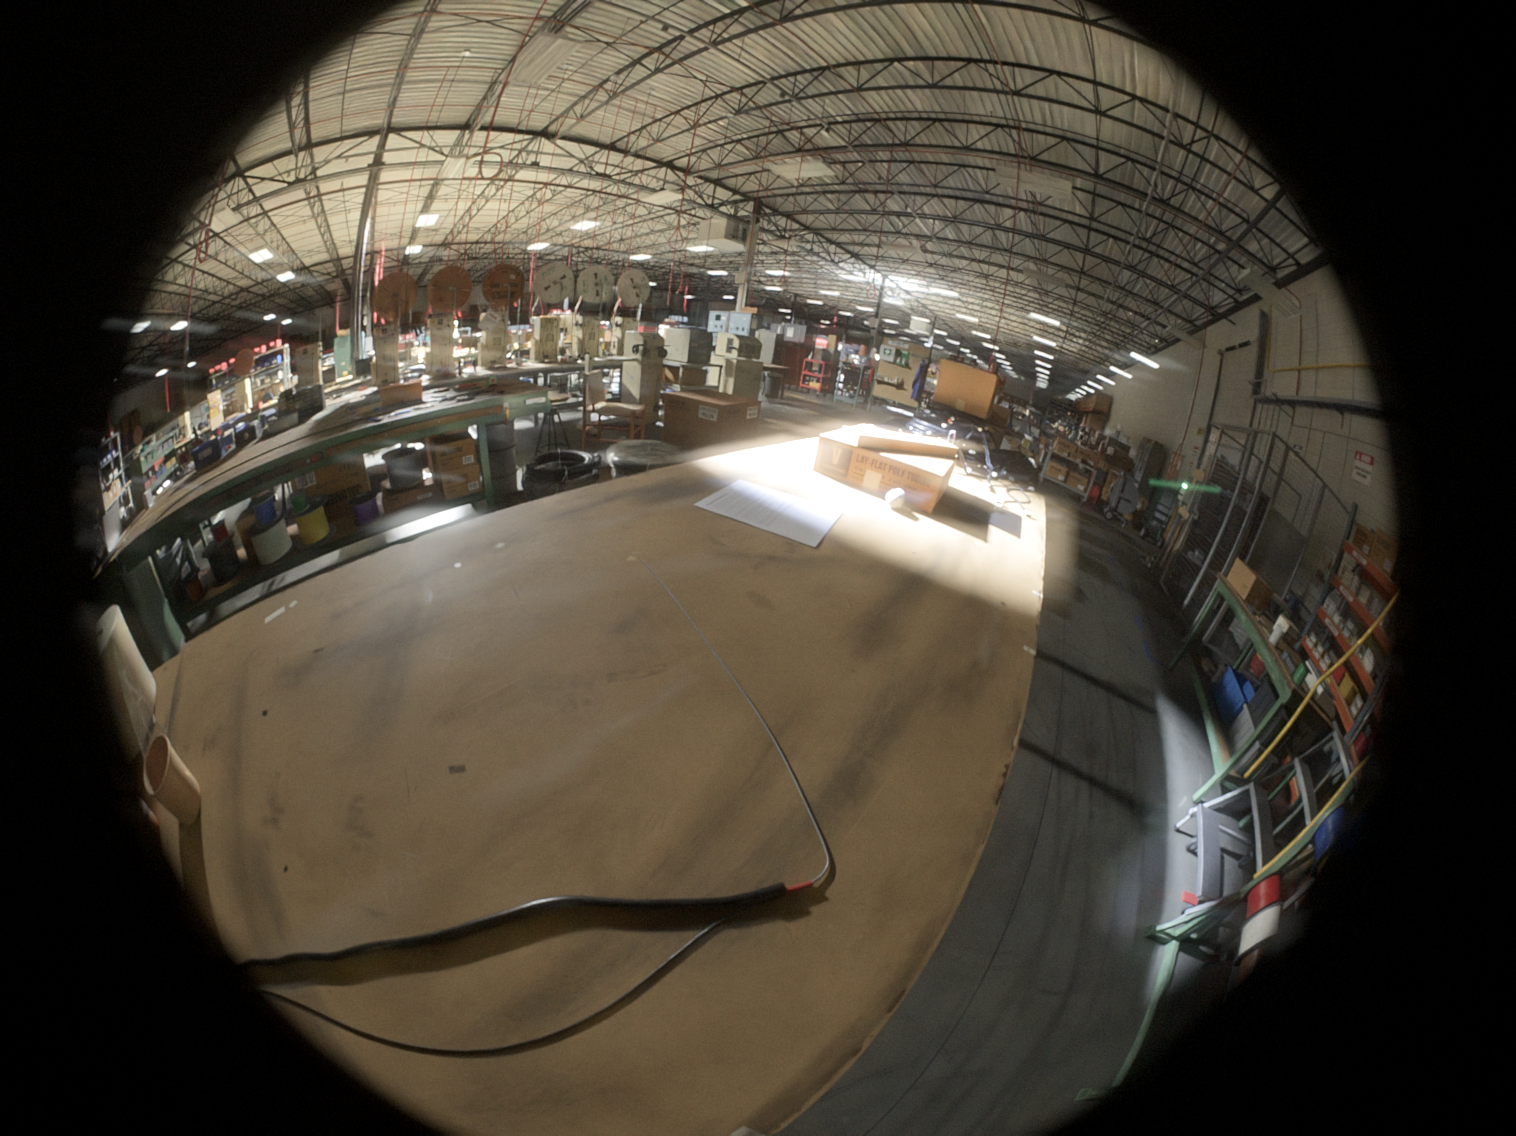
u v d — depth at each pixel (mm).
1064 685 1698
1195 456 5117
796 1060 118
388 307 2707
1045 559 3131
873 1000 164
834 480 1149
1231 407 3381
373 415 1439
